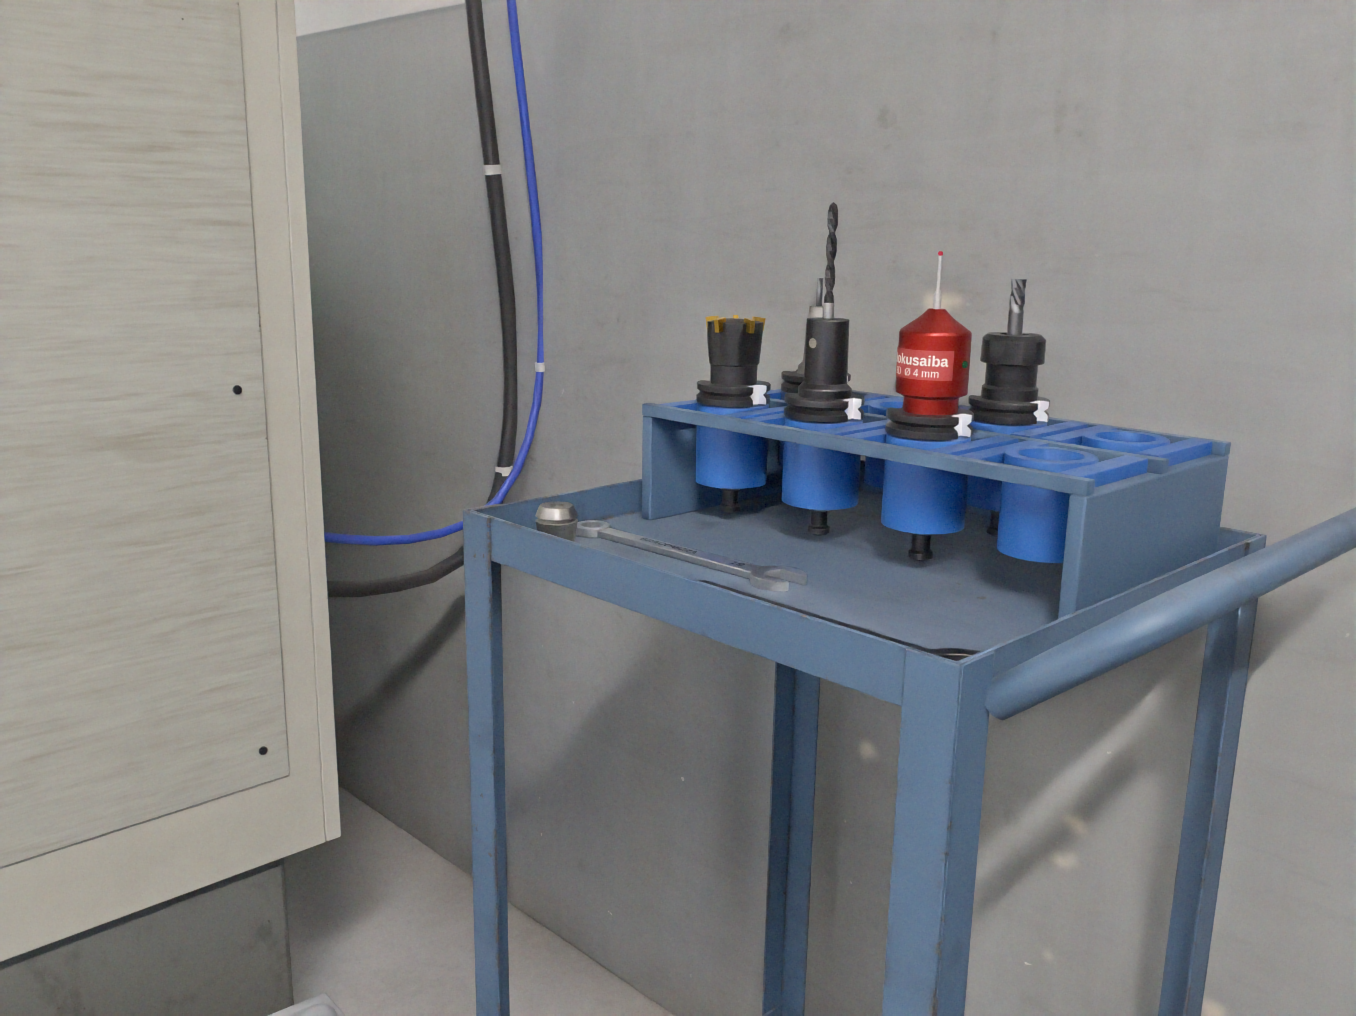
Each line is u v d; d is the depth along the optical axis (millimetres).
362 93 1873
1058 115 1059
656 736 1595
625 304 1508
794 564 919
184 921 1318
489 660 952
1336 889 989
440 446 1867
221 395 1215
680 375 1456
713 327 999
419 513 1943
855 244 1238
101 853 1218
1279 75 925
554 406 1644
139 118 1113
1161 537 834
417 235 1823
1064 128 1057
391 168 1846
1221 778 939
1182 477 841
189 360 1186
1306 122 917
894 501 881
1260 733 1014
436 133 1746
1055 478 758
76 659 1162
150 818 1244
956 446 852
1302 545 695
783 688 1276
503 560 921
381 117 1845
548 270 1608
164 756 1242
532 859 1859
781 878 1336
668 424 1039
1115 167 1029
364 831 2150
